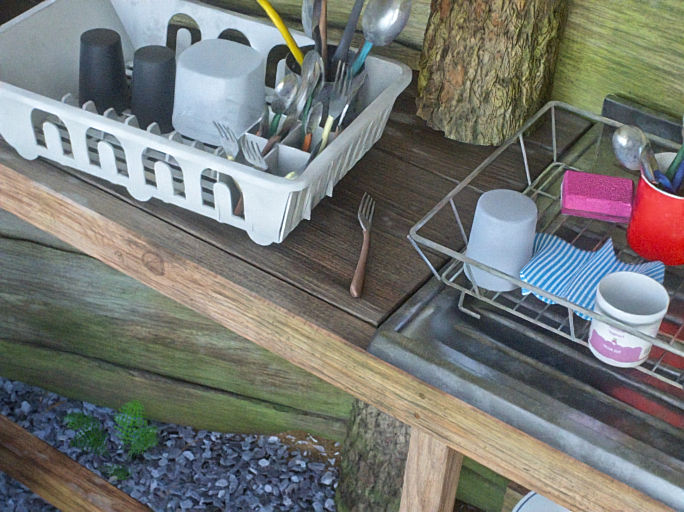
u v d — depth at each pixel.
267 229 1.357
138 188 1.420
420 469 1.352
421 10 1.700
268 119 1.349
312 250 1.377
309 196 1.376
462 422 1.206
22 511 2.168
